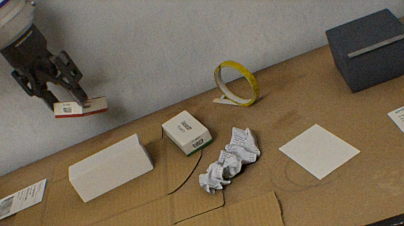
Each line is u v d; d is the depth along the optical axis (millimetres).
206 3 1021
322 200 778
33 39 907
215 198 864
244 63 1102
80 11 1005
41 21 1008
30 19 893
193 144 966
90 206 975
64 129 1150
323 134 884
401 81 912
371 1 1045
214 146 974
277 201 807
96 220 938
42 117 1128
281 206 800
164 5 1015
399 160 778
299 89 1007
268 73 1091
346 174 798
